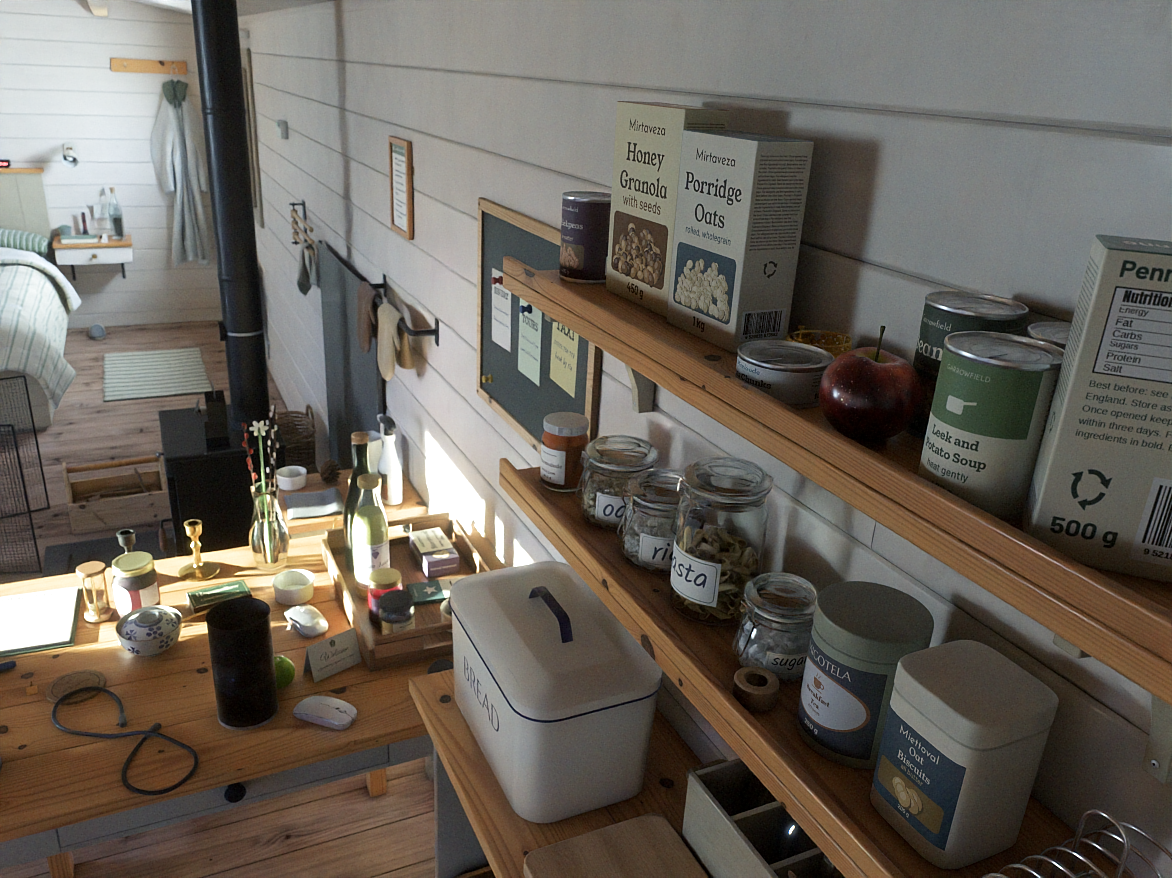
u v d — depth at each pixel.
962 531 0.586
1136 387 0.521
